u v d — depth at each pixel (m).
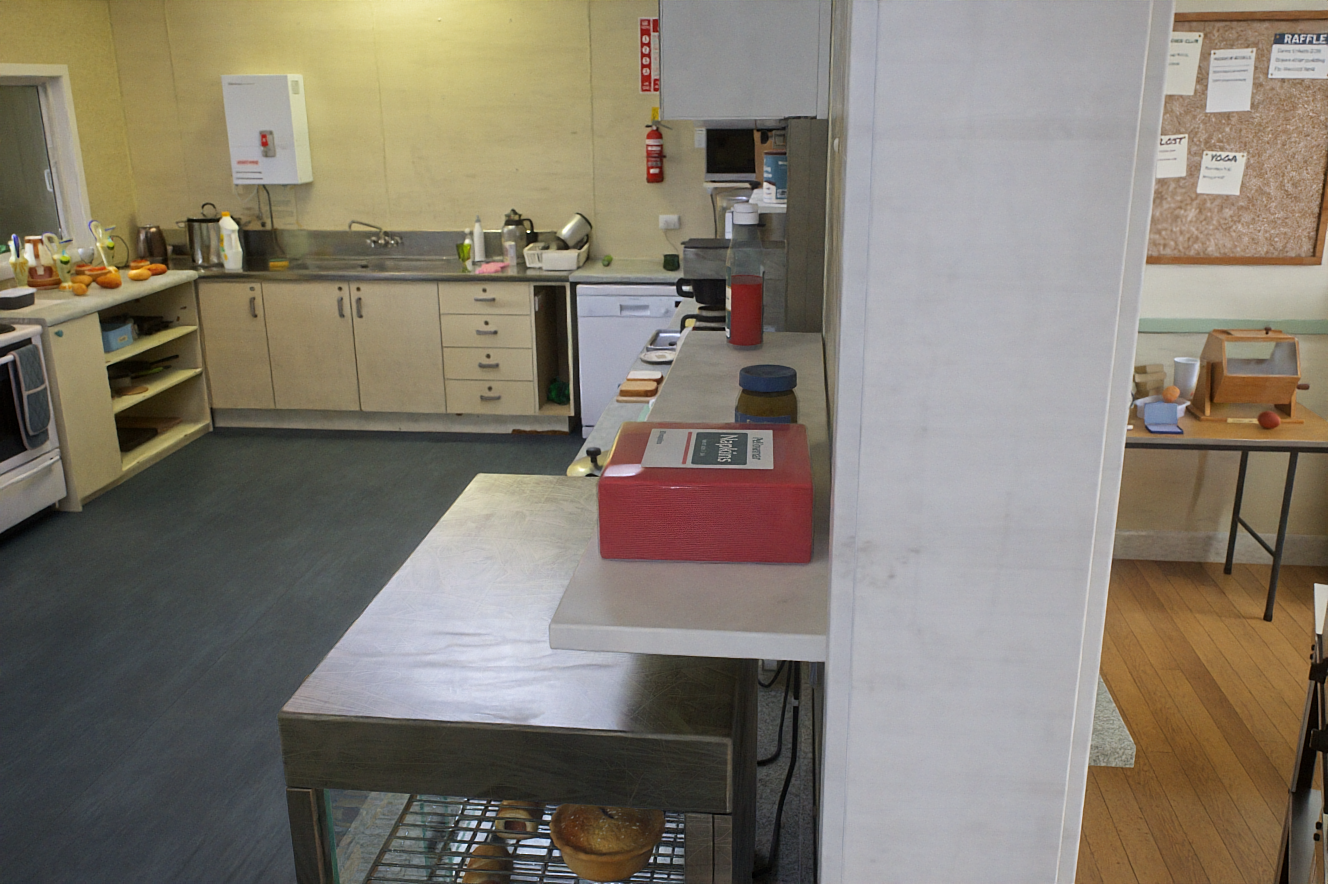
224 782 3.190
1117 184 0.547
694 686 0.892
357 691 0.890
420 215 6.585
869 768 0.656
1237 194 4.154
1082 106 0.538
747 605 0.801
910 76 0.543
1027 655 0.624
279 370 6.351
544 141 6.379
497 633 0.982
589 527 1.214
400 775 0.863
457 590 1.066
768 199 3.452
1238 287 4.265
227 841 2.940
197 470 5.799
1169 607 4.185
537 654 0.945
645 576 0.850
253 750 3.343
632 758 0.835
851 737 0.652
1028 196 0.553
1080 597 0.611
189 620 4.164
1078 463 0.589
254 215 6.700
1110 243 0.555
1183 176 4.160
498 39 6.244
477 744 0.847
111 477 5.499
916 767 0.652
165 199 6.735
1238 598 4.251
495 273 6.079
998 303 0.570
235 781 3.194
